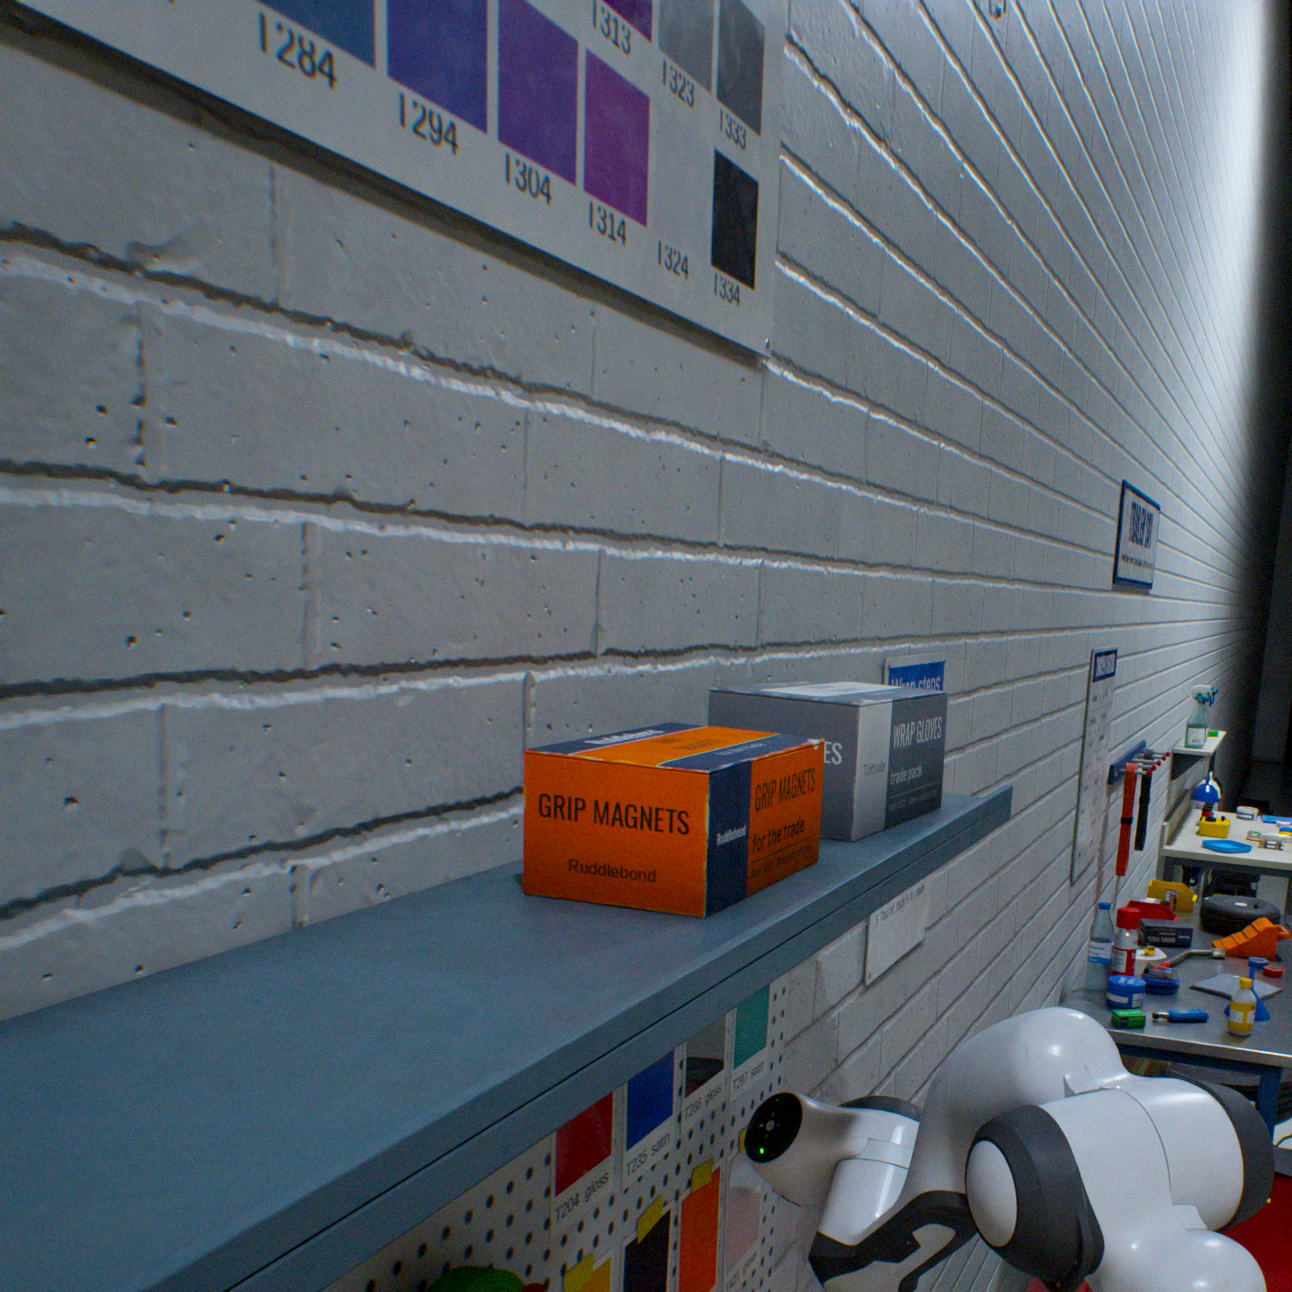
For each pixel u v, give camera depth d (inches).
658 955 29.03
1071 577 117.37
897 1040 79.37
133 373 23.64
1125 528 143.74
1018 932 113.27
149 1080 20.46
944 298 70.46
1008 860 105.34
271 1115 19.56
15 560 21.92
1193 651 255.16
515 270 34.06
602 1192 43.40
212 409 25.40
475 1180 19.53
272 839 28.25
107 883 24.40
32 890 22.94
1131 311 131.96
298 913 29.27
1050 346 97.41
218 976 25.47
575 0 34.72
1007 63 76.87
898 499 66.99
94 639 23.52
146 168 23.40
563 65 34.56
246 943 27.89
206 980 25.19
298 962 26.67
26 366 21.70
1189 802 294.13
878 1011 74.67
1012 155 80.44
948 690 81.04
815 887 36.49
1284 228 388.28
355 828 30.74
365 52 27.76
